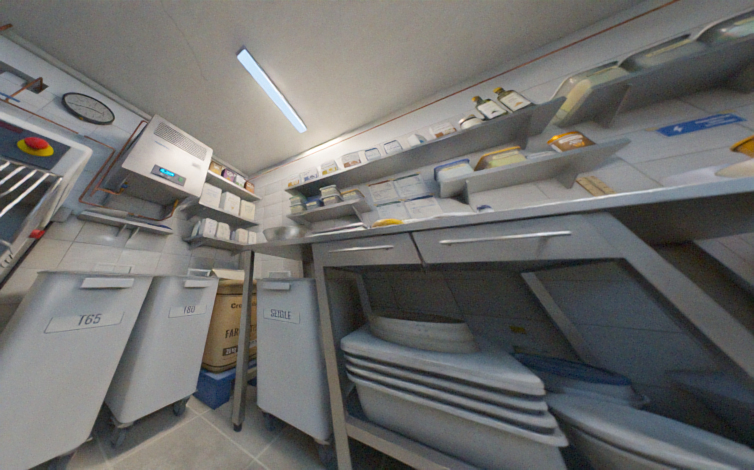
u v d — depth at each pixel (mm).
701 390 367
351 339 622
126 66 1314
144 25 1099
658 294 334
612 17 1006
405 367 496
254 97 1512
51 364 500
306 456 569
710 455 291
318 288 698
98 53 1242
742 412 338
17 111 1040
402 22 1059
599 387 452
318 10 1020
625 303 648
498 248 455
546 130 965
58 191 545
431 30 1089
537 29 1073
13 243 427
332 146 1873
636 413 387
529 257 420
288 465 540
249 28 1099
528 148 976
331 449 556
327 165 1475
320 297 679
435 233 543
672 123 749
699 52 635
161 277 801
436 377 456
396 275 1079
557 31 1079
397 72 1309
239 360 764
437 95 1425
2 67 1091
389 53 1202
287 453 578
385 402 492
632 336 617
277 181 2163
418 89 1418
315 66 1285
